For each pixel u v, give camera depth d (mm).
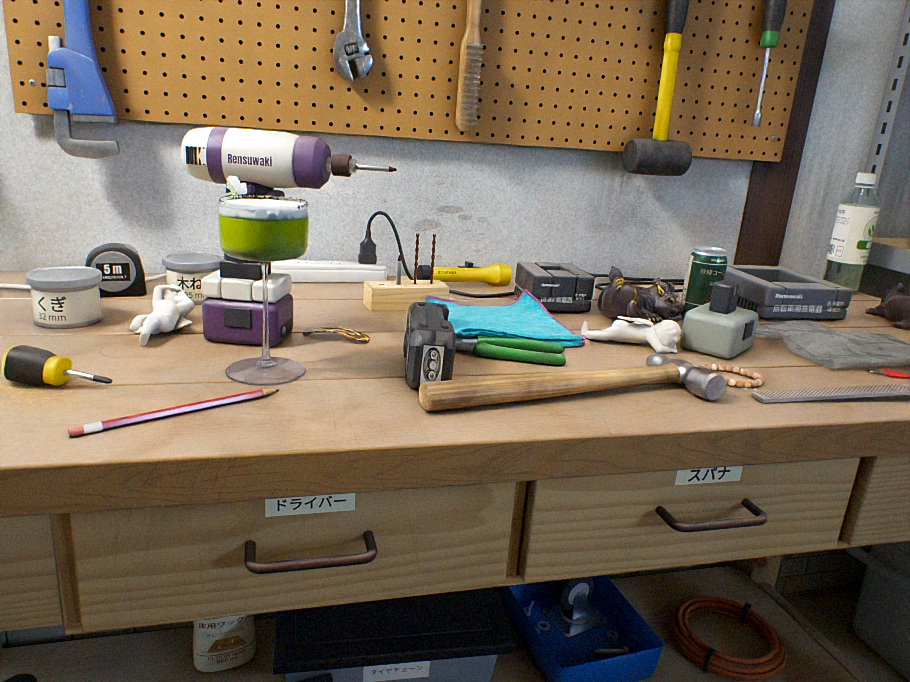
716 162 1247
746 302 1071
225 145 709
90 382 642
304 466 549
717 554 731
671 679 1180
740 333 835
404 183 1117
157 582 578
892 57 1271
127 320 824
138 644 1171
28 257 1013
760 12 1155
